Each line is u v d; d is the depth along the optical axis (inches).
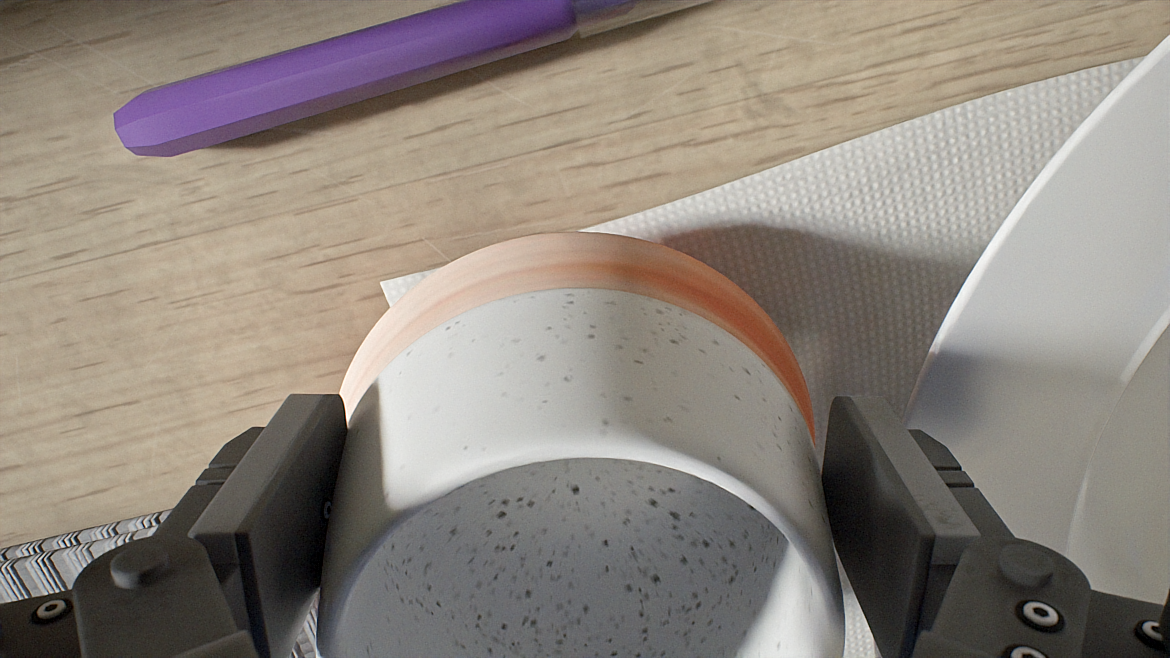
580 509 6.72
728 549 6.70
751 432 4.32
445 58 5.35
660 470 6.63
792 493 4.18
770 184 6.13
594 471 6.60
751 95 5.93
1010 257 4.92
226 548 3.68
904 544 3.91
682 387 4.32
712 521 6.79
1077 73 5.96
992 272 4.95
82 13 5.50
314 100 5.42
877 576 4.27
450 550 6.73
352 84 5.38
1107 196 4.85
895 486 4.06
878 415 4.72
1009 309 5.06
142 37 5.58
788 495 4.13
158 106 5.37
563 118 5.91
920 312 6.57
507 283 5.15
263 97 5.37
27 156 5.81
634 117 5.94
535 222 6.17
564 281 5.08
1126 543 7.19
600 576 6.95
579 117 5.92
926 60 5.90
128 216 6.00
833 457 5.05
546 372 4.27
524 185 6.07
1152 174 4.83
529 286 5.06
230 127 5.47
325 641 4.15
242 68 5.37
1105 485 6.92
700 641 6.17
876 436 4.50
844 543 4.82
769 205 6.19
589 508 6.72
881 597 4.21
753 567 6.31
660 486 6.68
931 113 6.01
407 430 4.32
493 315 4.86
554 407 4.02
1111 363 5.39
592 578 6.95
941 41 5.86
